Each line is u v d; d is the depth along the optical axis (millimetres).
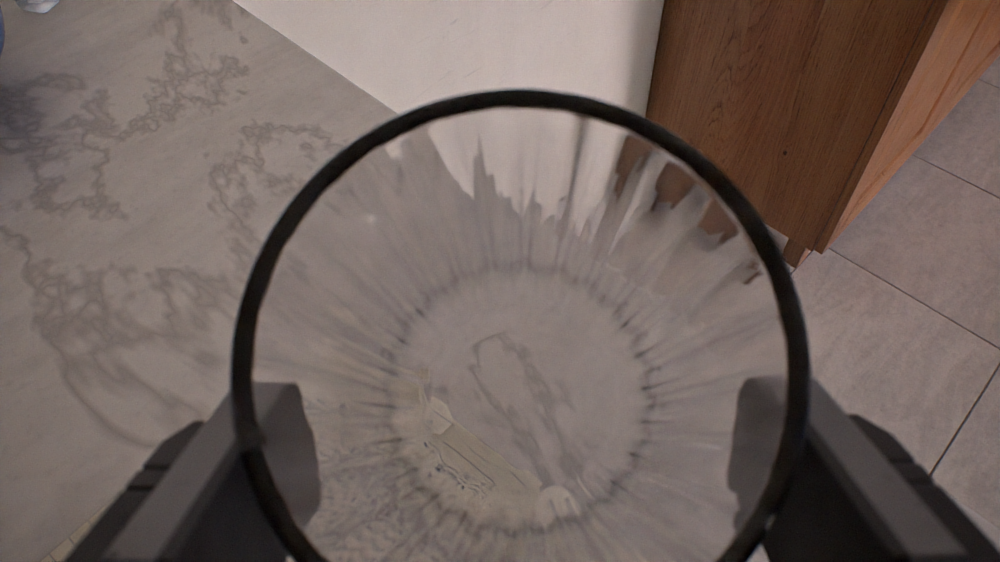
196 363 297
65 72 428
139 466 269
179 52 437
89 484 265
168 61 431
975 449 1216
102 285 325
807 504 79
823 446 77
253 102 404
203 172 369
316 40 781
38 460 272
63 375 295
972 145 1685
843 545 70
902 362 1327
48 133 393
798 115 1214
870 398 1284
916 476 78
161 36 448
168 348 302
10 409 286
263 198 356
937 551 61
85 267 332
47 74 428
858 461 74
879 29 1026
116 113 402
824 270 1467
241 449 78
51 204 358
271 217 348
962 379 1300
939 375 1307
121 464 270
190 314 313
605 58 1246
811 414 84
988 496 1164
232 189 361
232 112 399
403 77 912
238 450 79
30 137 392
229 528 75
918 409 1266
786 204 1348
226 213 350
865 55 1065
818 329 1379
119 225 348
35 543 252
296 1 735
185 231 344
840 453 76
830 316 1396
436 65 944
